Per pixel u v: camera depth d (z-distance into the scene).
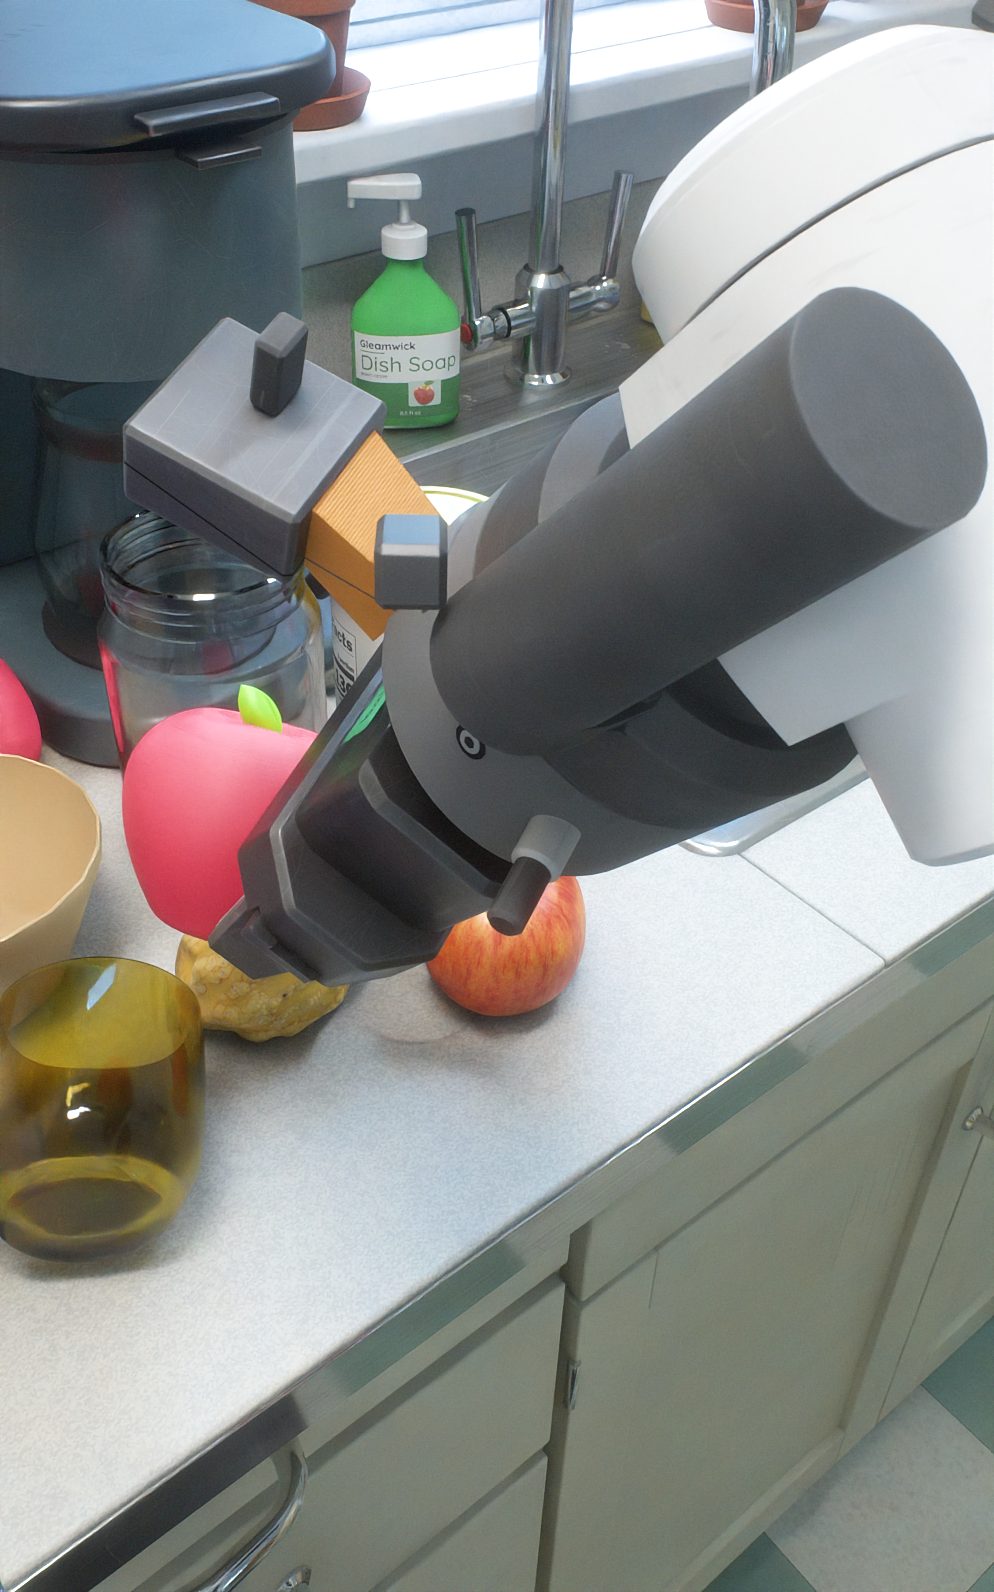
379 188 0.954
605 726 0.252
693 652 0.217
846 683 0.231
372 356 1.010
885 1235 1.058
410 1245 0.529
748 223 0.220
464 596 0.249
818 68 0.217
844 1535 1.345
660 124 1.163
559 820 0.296
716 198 0.223
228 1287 0.516
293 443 0.307
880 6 1.222
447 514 0.679
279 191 0.633
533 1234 0.552
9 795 0.643
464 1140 0.565
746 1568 1.321
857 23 1.179
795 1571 1.320
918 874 0.691
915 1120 0.965
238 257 0.622
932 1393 1.451
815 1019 0.624
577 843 0.305
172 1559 0.611
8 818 0.647
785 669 0.239
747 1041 0.608
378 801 0.329
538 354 1.092
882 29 1.194
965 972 0.854
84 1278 0.518
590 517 0.214
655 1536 1.068
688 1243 0.790
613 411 0.281
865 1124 0.878
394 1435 0.671
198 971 0.569
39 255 0.595
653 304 0.245
